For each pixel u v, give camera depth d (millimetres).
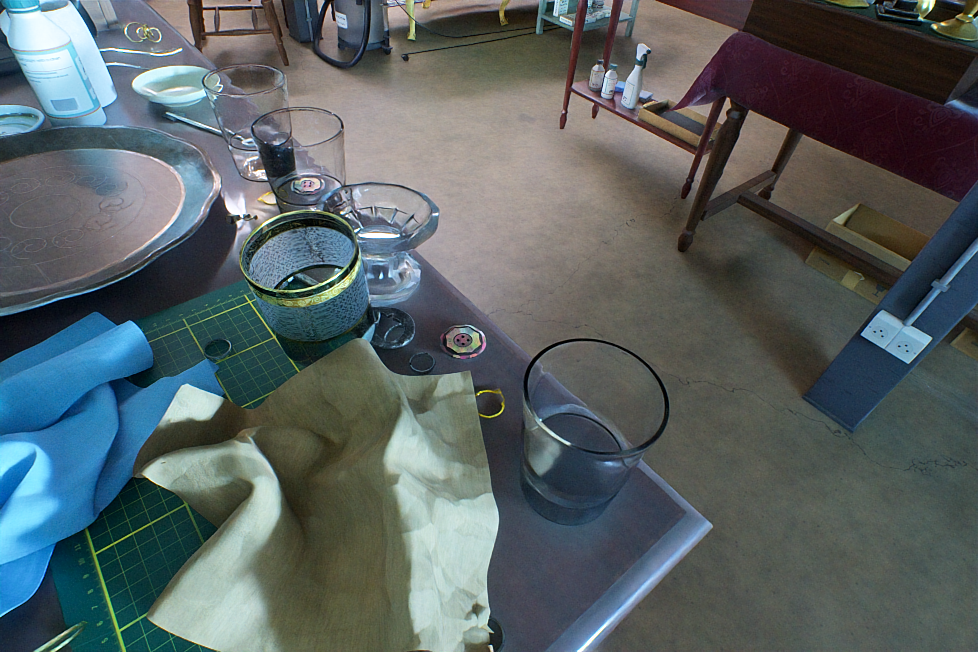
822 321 1866
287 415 372
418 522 282
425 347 436
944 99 1280
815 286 2000
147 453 303
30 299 408
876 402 1449
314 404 367
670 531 346
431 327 452
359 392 347
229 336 426
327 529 321
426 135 2620
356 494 309
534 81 3176
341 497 316
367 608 280
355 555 303
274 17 2932
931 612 1209
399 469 298
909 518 1366
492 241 2061
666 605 1182
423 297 477
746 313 1869
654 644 1126
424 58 3313
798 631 1162
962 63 1230
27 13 554
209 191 521
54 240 471
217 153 623
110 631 280
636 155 2620
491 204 2238
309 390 365
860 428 1555
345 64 3080
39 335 418
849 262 1880
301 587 300
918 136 1324
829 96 1437
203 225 528
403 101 2869
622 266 2006
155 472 280
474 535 319
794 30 1463
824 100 1451
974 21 1344
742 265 2060
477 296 1839
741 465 1442
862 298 1969
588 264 2001
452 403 394
